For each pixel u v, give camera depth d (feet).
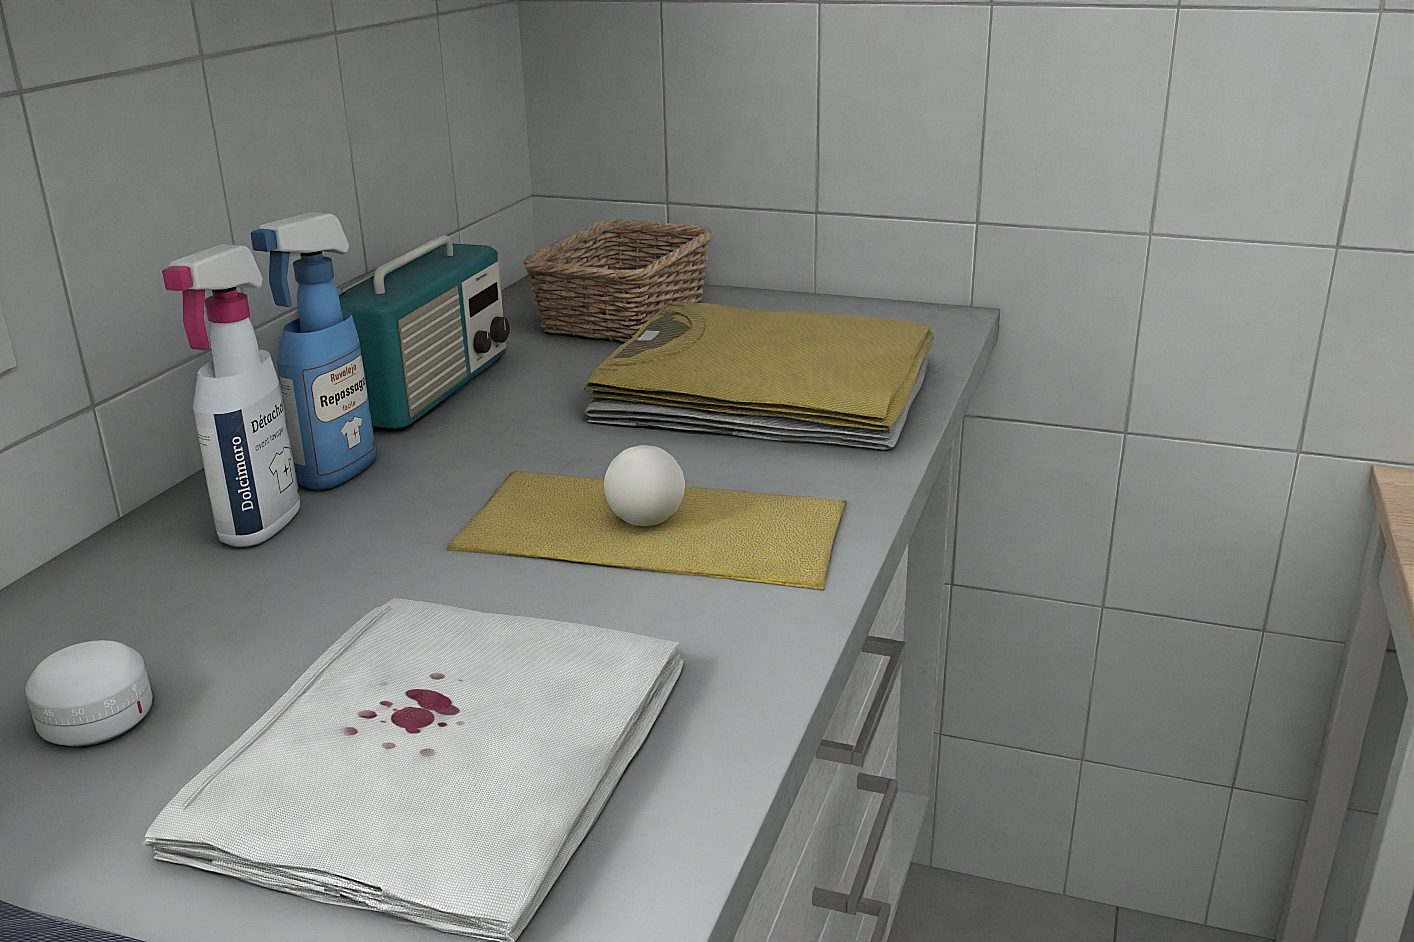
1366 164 4.445
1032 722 5.831
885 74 4.878
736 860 2.222
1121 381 5.054
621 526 3.380
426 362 4.053
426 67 4.678
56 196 3.165
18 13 2.990
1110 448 5.181
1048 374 5.143
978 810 6.133
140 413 3.534
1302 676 5.300
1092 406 5.135
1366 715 5.041
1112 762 5.775
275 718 2.500
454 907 2.050
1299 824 5.583
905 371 4.034
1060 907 6.102
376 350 3.882
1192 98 4.550
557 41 5.267
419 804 2.256
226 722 2.620
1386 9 4.236
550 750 2.383
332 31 4.128
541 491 3.583
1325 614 5.157
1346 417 4.817
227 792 2.295
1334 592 5.108
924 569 5.590
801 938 3.223
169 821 2.235
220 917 2.116
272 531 3.355
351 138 4.302
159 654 2.861
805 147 5.098
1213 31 4.439
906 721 5.949
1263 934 5.879
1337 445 4.870
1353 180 4.480
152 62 3.413
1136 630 5.470
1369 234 4.533
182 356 3.666
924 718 5.908
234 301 3.159
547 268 4.695
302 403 3.506
